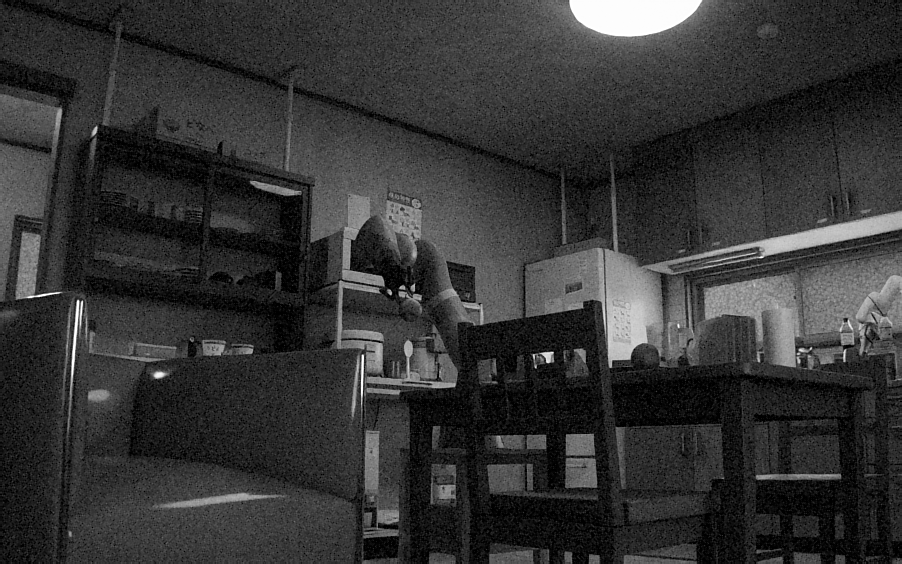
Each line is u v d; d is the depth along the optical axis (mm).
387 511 3771
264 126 3943
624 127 4576
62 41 3298
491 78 3984
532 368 1553
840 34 3422
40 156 4853
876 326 3639
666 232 4598
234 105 3844
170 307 3469
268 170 3565
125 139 3131
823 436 3522
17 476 952
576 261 4691
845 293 4121
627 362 1938
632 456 4363
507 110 4369
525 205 5178
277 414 1494
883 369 2282
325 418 1485
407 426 4275
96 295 3252
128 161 3380
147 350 3033
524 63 3819
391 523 3600
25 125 4497
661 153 4696
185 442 1529
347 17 3401
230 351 3485
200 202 3638
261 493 1288
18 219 4735
